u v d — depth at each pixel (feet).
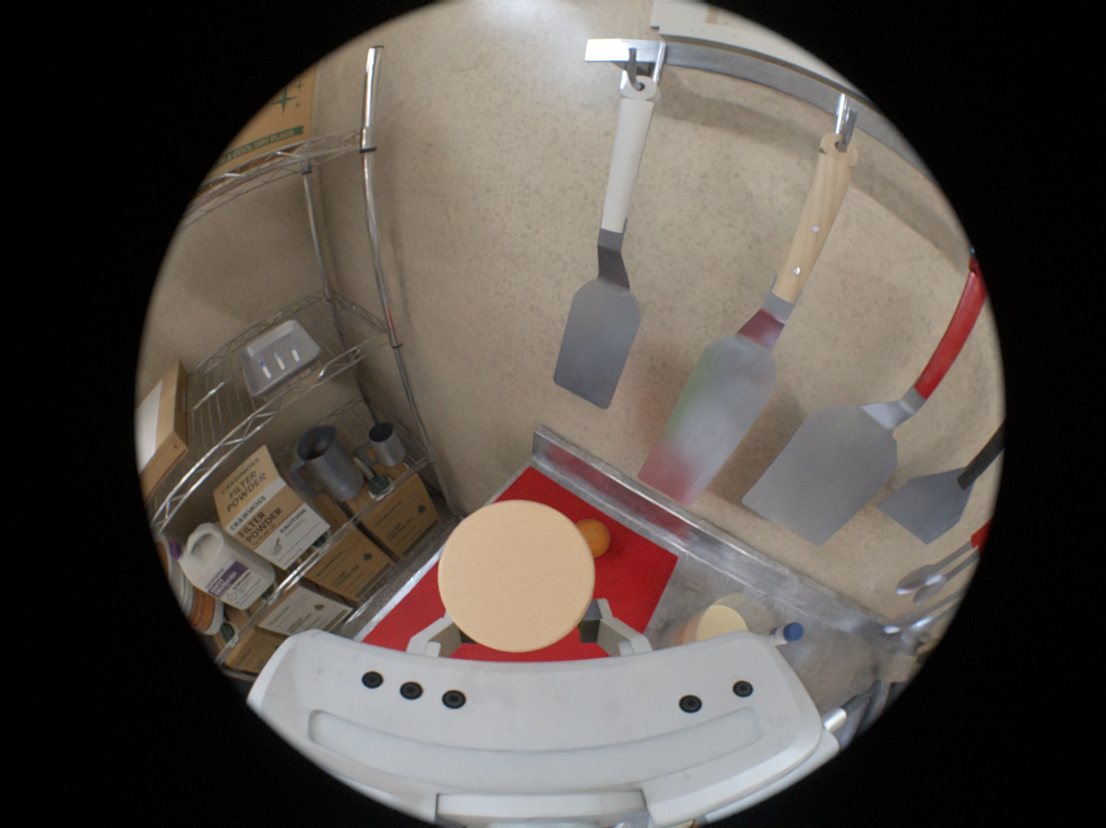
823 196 0.371
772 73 0.281
